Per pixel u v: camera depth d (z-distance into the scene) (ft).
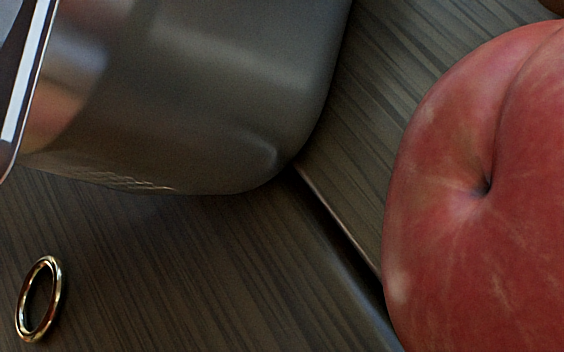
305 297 1.266
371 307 1.189
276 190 1.355
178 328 1.446
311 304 1.255
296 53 1.248
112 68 1.152
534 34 0.768
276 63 1.236
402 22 1.244
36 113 1.168
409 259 0.766
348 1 1.286
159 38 1.166
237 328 1.350
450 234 0.739
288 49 1.242
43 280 1.762
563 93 0.695
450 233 0.739
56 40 1.119
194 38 1.184
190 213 1.485
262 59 1.227
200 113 1.220
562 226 0.678
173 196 1.526
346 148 1.269
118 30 1.135
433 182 0.765
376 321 1.175
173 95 1.197
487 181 0.746
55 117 1.174
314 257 1.269
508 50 0.763
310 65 1.259
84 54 1.134
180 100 1.203
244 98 1.230
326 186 1.281
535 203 0.688
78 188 1.742
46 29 1.056
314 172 1.304
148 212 1.567
